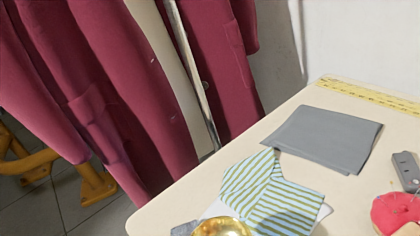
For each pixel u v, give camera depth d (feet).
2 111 10.877
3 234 5.261
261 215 1.223
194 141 2.646
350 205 1.193
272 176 1.420
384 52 1.781
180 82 2.281
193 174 1.608
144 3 1.896
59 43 1.467
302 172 1.404
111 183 5.394
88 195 5.302
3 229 5.373
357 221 1.129
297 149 1.514
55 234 4.890
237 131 2.455
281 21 2.371
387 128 1.470
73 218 5.084
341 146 1.444
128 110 1.851
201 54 2.019
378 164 1.313
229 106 2.288
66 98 1.574
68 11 1.459
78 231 4.800
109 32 1.520
